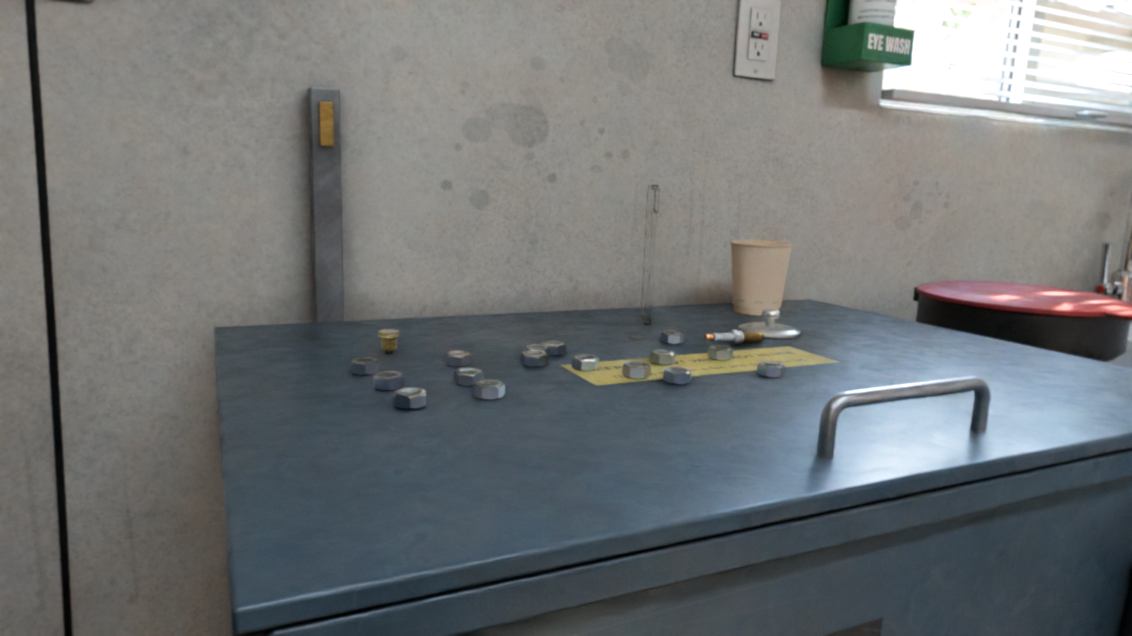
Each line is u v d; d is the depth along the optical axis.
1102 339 0.912
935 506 0.442
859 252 1.188
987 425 0.525
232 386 0.557
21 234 0.714
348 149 0.828
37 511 0.761
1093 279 1.471
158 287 0.772
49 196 0.718
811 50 1.077
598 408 0.534
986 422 0.509
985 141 1.267
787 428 0.503
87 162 0.726
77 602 0.792
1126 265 1.403
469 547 0.326
